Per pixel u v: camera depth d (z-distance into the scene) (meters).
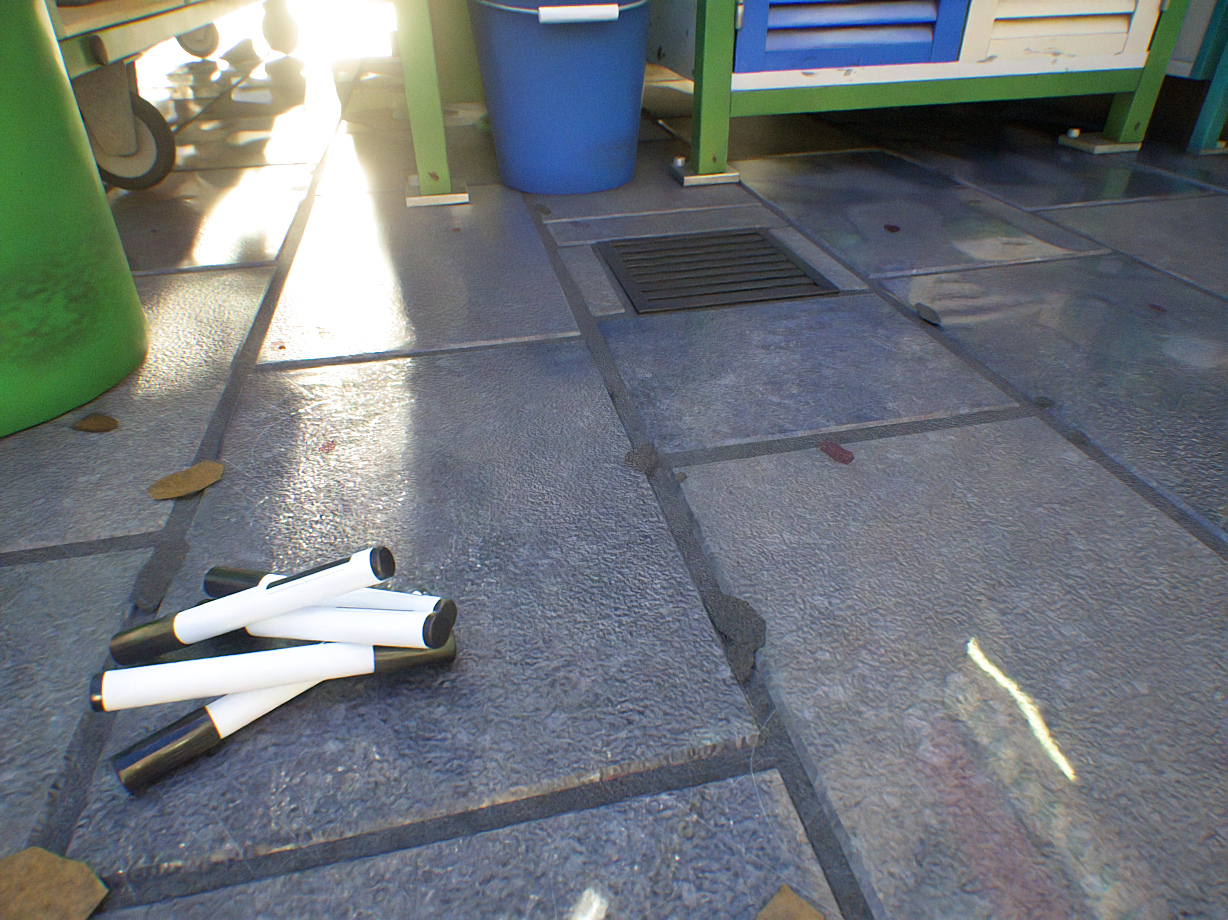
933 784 0.303
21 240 0.502
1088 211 0.916
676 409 0.550
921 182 1.030
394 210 0.967
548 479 0.480
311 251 0.844
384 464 0.497
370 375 0.599
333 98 1.668
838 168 1.099
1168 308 0.678
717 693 0.342
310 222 0.932
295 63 2.161
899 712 0.332
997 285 0.729
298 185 1.070
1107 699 0.335
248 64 2.151
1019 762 0.311
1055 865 0.276
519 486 0.474
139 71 2.073
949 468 0.482
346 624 0.329
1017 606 0.382
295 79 1.909
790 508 0.451
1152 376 0.576
